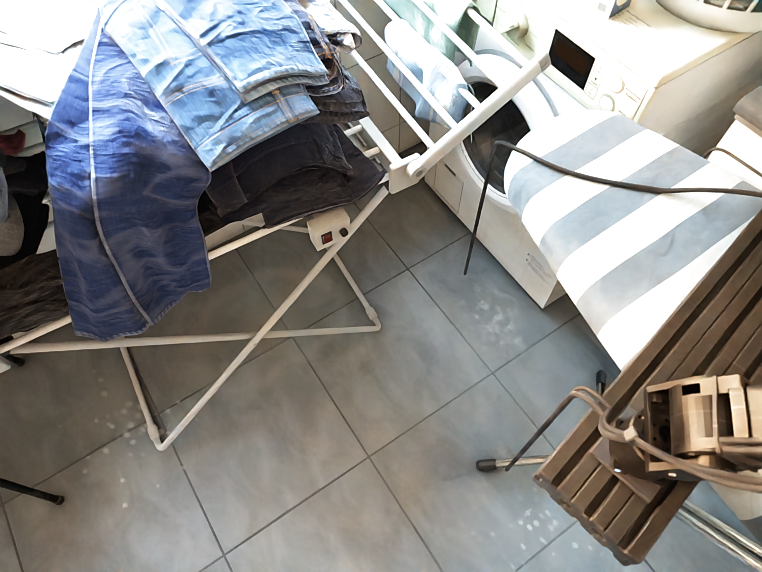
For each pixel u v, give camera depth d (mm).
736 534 1021
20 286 754
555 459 573
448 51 1100
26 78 726
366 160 973
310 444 1454
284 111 761
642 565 1305
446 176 1729
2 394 1530
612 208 787
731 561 1307
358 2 1395
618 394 608
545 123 878
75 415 1498
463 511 1368
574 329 1616
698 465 444
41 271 773
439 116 1062
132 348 1597
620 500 553
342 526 1353
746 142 874
